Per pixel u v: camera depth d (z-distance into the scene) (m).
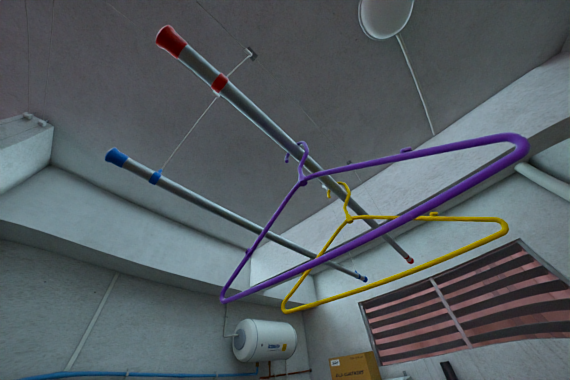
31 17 0.622
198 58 0.232
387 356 1.627
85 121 0.939
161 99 0.921
